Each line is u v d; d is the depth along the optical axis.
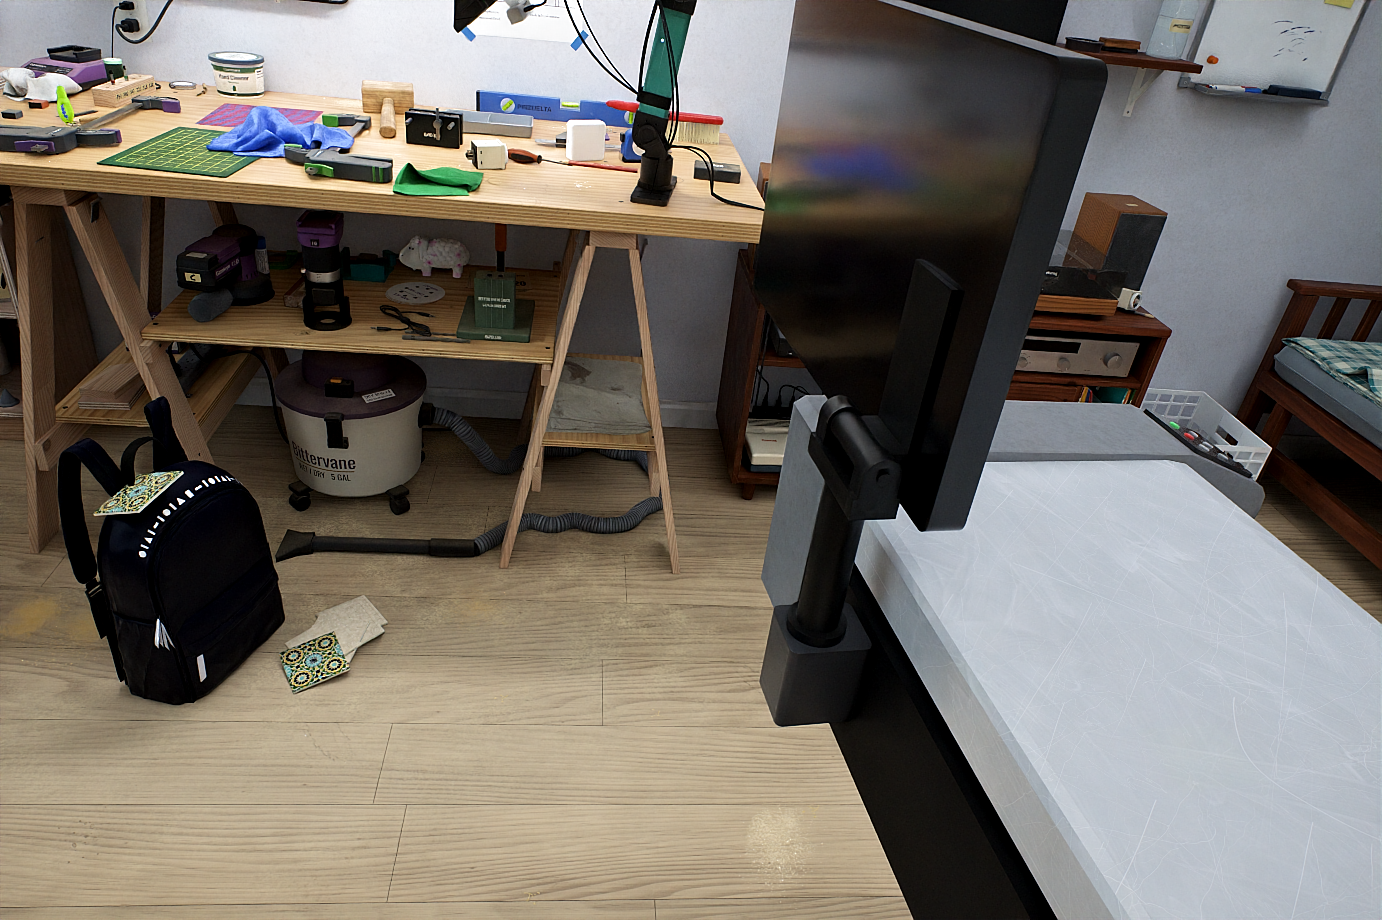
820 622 0.628
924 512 0.544
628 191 1.814
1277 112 2.460
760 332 2.207
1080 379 2.360
